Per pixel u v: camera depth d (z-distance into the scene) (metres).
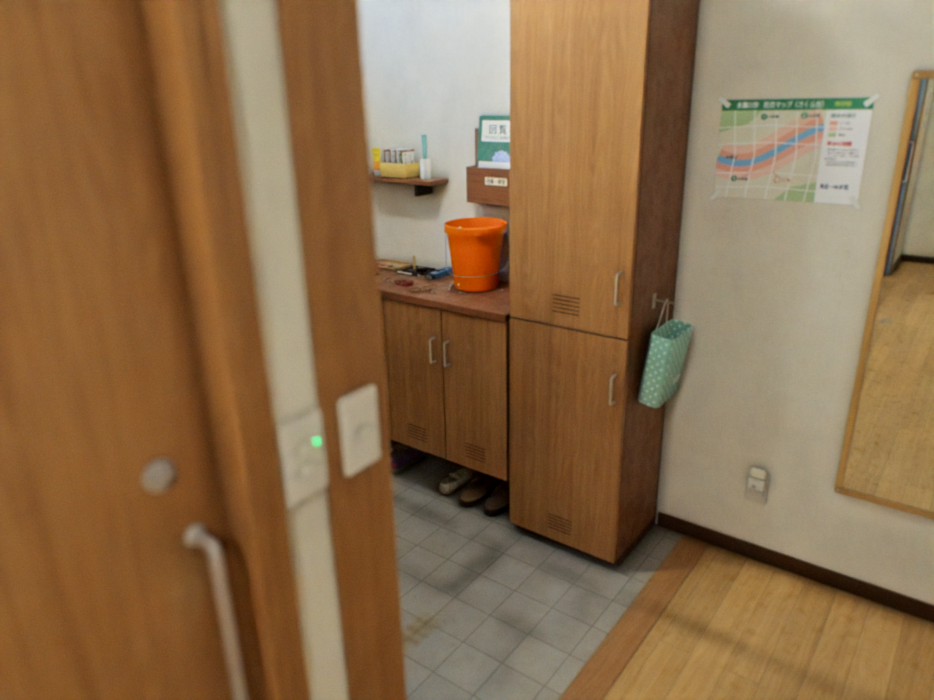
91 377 0.788
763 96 2.281
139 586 0.889
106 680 0.878
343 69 0.920
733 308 2.544
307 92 0.881
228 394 0.880
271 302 0.908
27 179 0.698
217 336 0.856
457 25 2.886
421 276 3.220
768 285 2.446
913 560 2.425
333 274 0.976
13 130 0.680
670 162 2.375
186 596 0.950
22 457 0.745
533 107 2.337
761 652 2.329
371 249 1.027
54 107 0.705
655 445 2.821
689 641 2.381
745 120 2.333
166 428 0.876
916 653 2.310
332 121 0.922
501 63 2.816
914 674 2.229
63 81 0.706
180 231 0.837
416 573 2.746
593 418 2.560
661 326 2.506
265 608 0.991
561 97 2.267
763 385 2.560
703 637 2.397
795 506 2.622
